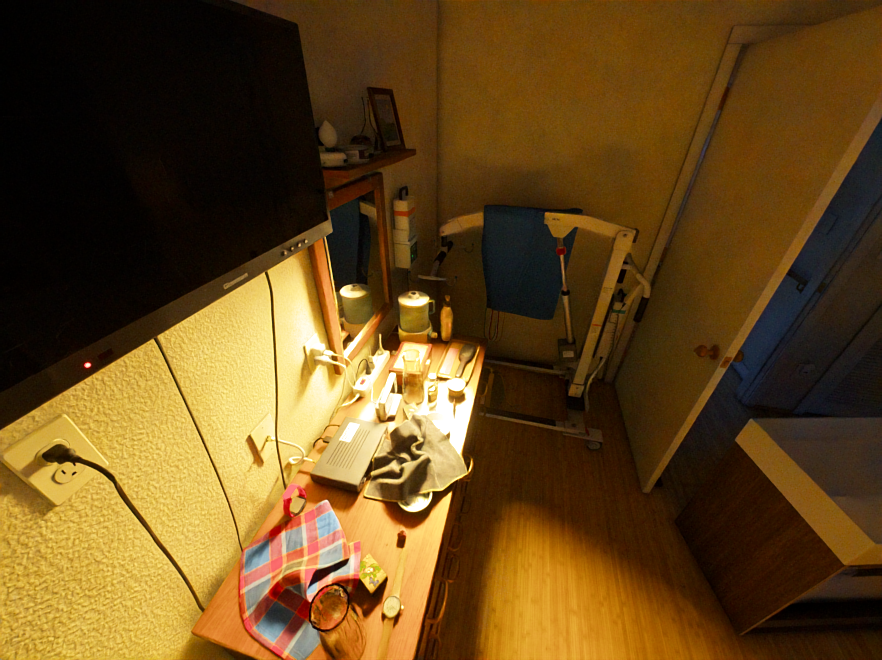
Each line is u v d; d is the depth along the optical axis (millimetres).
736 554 1355
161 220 432
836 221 2047
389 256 1498
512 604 1419
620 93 1657
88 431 479
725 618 1387
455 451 1043
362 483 938
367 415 1169
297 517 870
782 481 1171
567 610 1404
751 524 1291
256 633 679
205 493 697
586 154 1827
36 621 449
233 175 528
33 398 336
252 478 831
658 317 1957
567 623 1368
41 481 431
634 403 2122
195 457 661
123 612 563
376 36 1109
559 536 1650
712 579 1473
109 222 378
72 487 465
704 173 1666
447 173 2049
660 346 1877
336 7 885
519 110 1792
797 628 1349
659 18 1486
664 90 1612
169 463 609
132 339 419
